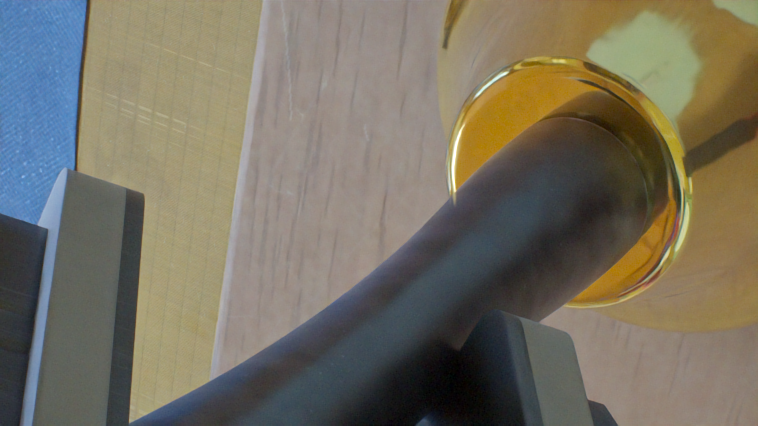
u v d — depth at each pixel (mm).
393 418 141
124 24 1173
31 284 127
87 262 125
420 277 154
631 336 242
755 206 197
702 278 203
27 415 113
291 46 252
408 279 153
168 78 1171
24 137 1247
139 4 1161
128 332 121
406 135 248
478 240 161
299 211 262
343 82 250
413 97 246
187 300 1229
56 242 126
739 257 204
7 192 1273
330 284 264
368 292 150
